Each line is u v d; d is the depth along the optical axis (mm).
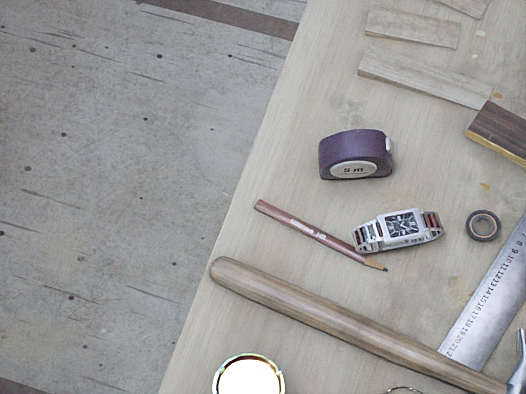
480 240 901
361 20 996
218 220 1764
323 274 902
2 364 1683
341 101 964
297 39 991
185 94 1856
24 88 1872
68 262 1745
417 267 902
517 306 881
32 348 1691
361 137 878
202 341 883
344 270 903
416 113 957
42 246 1757
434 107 959
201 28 1907
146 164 1808
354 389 864
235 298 897
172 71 1875
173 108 1847
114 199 1785
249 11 1916
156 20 1916
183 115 1841
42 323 1706
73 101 1859
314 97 967
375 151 875
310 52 985
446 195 926
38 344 1693
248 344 881
